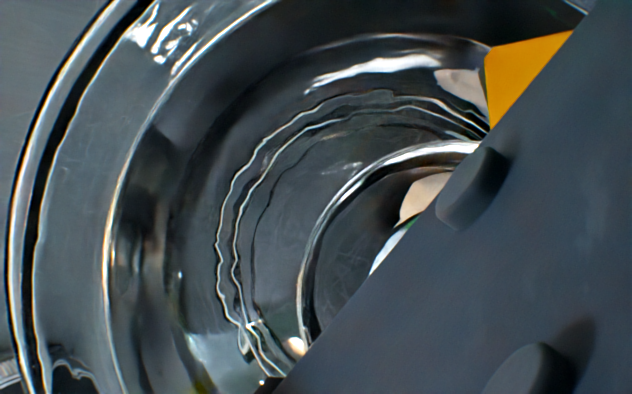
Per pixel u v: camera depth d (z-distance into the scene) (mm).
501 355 83
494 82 167
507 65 167
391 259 113
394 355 98
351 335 109
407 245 111
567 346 76
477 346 87
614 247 78
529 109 106
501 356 83
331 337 114
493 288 90
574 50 105
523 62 160
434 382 89
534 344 75
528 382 73
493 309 88
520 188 97
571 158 92
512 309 85
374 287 112
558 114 100
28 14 478
